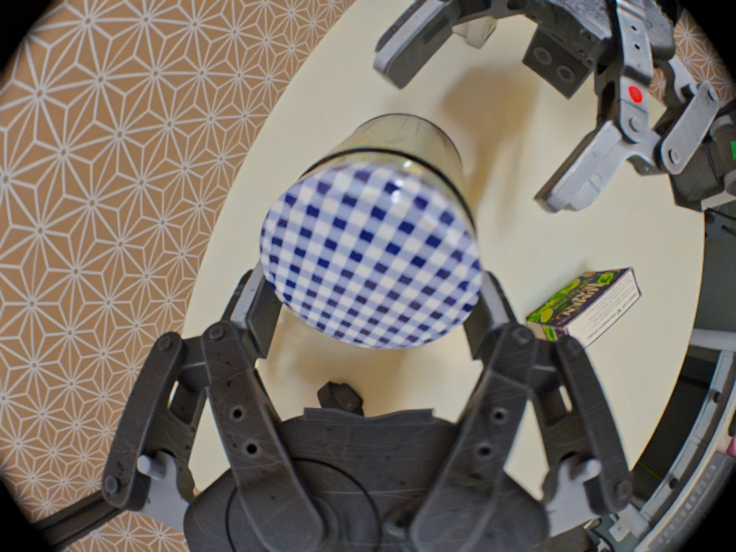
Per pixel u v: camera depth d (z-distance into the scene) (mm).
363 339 104
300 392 249
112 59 78
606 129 52
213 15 124
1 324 52
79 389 131
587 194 64
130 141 131
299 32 226
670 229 189
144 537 132
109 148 116
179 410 70
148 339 220
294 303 99
